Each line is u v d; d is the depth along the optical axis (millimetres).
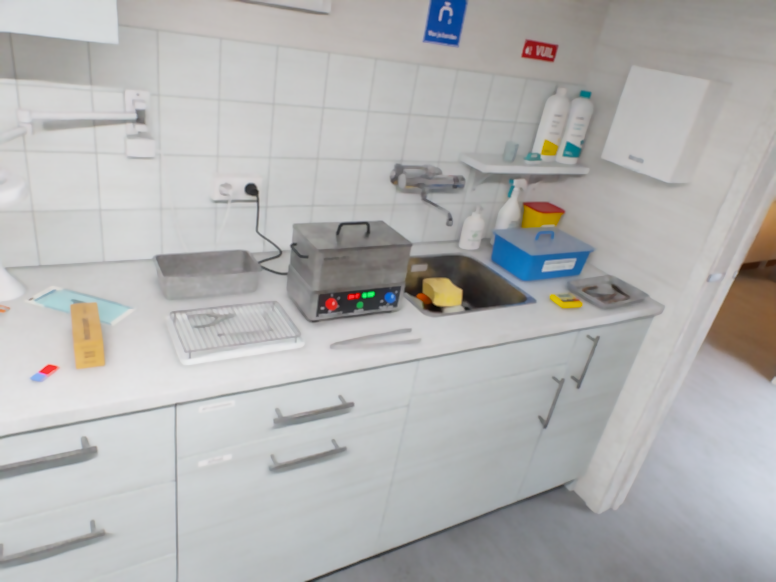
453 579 1849
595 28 1971
